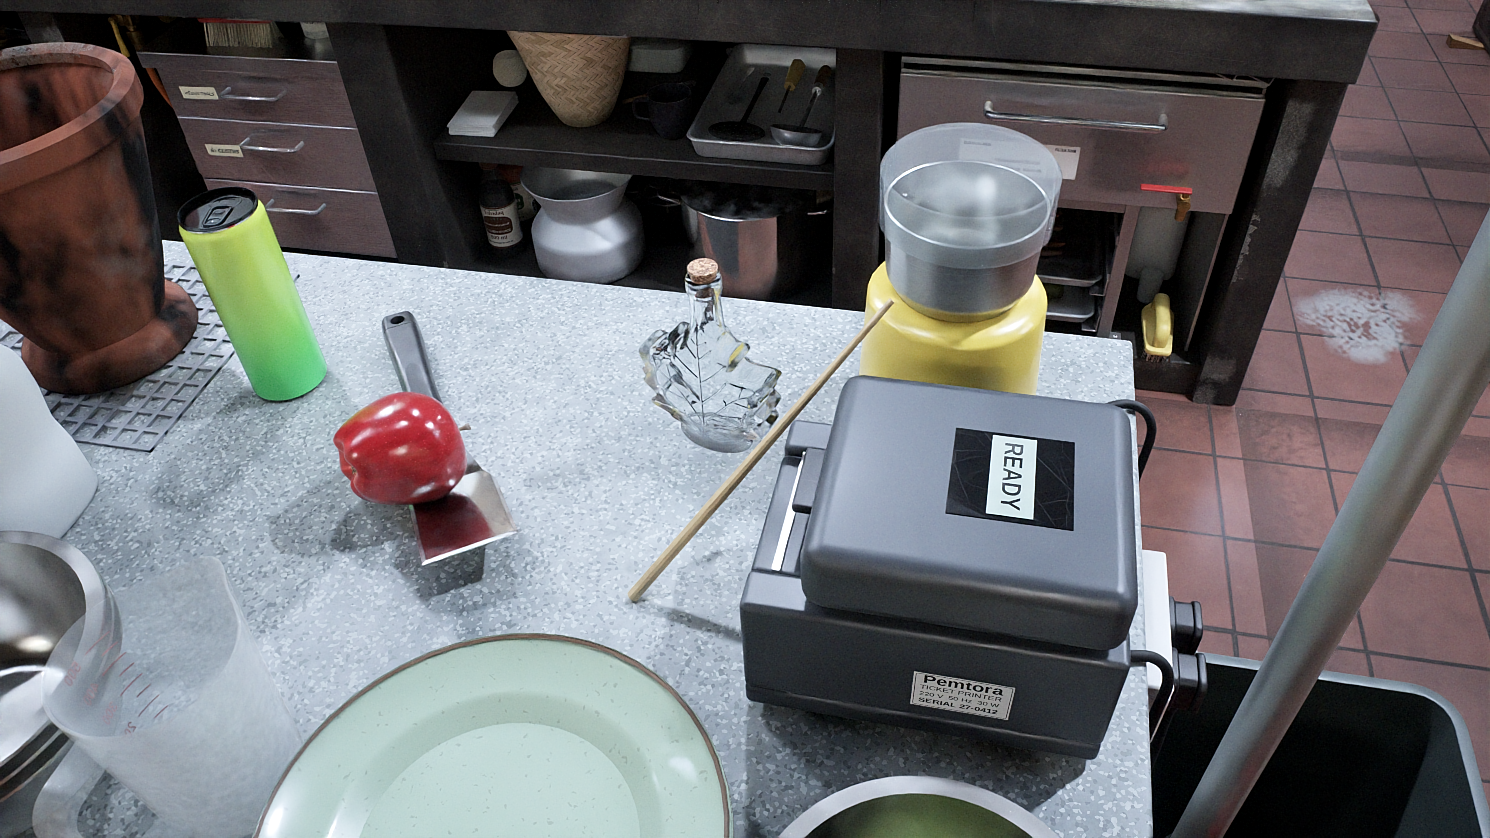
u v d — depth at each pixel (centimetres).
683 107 202.4
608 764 54.2
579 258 221.5
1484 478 187.9
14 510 67.0
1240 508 185.6
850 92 178.1
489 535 65.6
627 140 208.6
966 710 54.7
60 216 70.9
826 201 243.9
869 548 49.6
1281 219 175.6
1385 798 108.1
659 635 63.4
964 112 178.5
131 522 71.9
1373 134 276.8
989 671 52.0
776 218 207.3
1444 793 97.1
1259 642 165.5
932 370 66.8
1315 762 110.1
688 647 62.7
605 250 221.7
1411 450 34.4
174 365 83.7
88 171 70.7
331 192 226.8
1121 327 210.5
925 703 55.1
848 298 207.5
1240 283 185.6
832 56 225.6
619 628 63.9
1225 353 196.2
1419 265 234.6
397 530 70.4
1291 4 153.3
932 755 57.0
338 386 81.3
